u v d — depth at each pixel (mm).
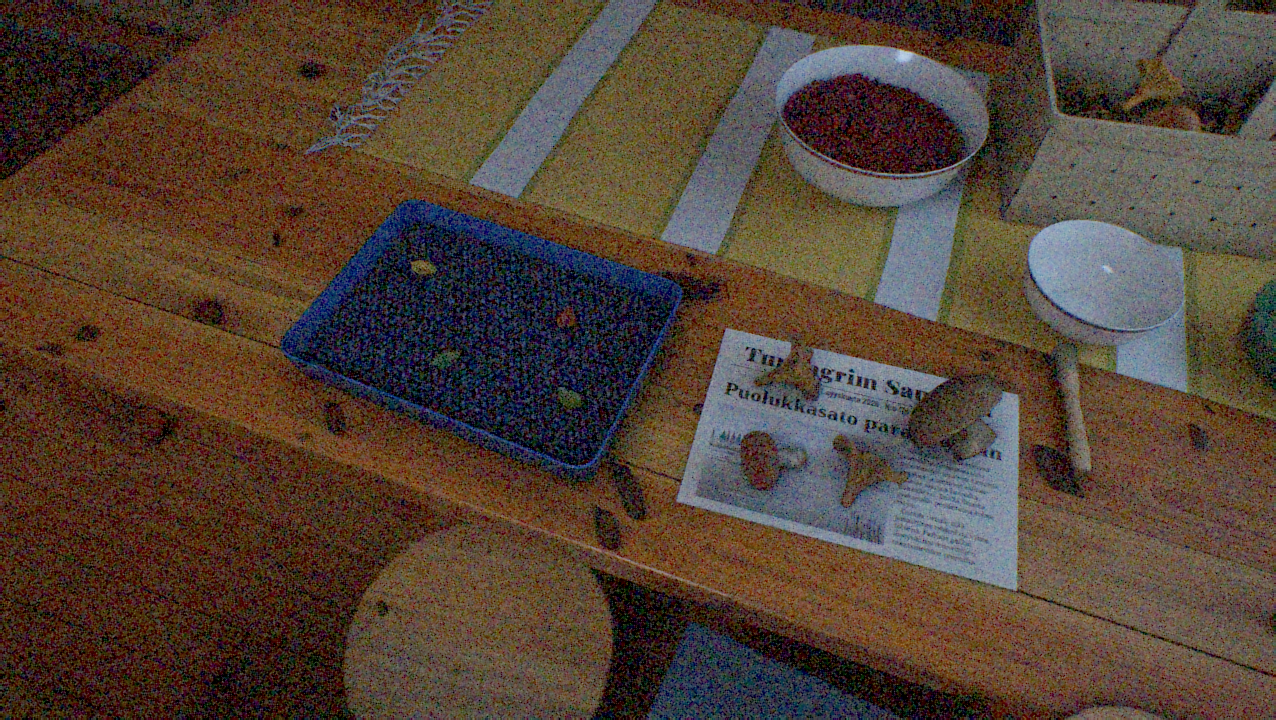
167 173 989
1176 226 891
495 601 958
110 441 1605
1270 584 683
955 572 686
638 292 854
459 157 1004
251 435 791
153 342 834
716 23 1184
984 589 680
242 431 792
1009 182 929
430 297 846
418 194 967
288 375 810
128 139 1027
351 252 910
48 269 894
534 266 873
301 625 1389
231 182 979
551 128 1038
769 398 792
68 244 917
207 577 1440
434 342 813
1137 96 948
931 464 748
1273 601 675
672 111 1060
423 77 1103
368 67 1120
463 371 788
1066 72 1027
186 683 1331
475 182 977
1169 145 813
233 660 1354
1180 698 629
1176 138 806
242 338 837
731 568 691
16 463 1576
